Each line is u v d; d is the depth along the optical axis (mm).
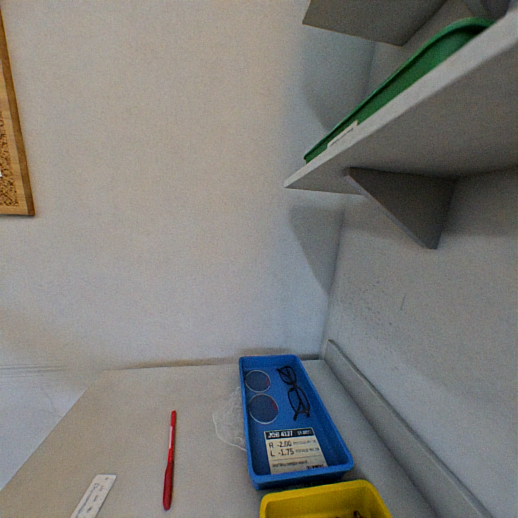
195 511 252
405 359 332
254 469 296
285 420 375
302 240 525
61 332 491
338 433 327
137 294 496
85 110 394
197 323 538
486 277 235
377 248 405
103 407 382
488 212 236
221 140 441
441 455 272
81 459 299
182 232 476
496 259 227
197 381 458
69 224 437
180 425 357
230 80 417
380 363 383
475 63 91
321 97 450
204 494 268
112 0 362
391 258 370
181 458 307
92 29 367
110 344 517
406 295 336
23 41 358
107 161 420
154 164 434
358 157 210
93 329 501
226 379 469
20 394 514
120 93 396
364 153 199
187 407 393
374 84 436
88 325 497
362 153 199
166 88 404
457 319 261
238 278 524
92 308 488
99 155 415
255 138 450
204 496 266
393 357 355
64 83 380
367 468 309
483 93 107
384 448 340
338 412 402
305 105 449
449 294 272
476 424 237
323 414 366
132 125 411
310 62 430
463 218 260
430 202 270
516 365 208
